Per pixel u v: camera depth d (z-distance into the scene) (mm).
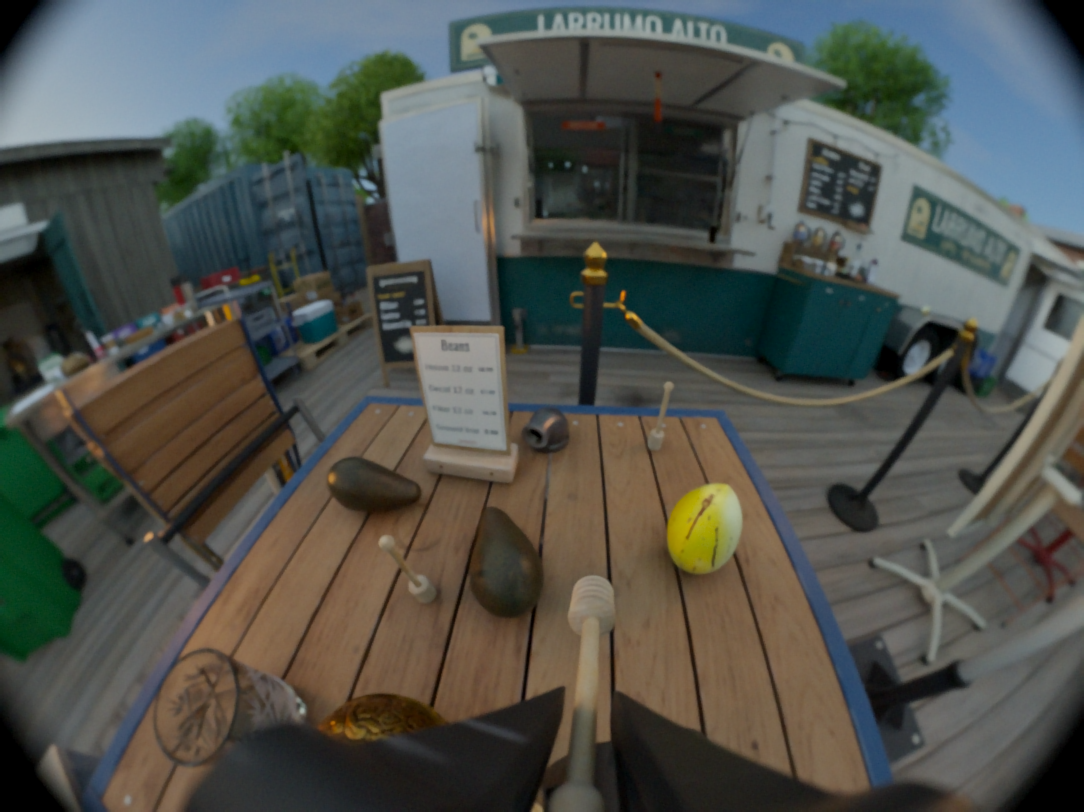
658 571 260
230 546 855
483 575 214
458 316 2287
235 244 3064
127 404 272
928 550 644
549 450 413
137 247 1449
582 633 93
